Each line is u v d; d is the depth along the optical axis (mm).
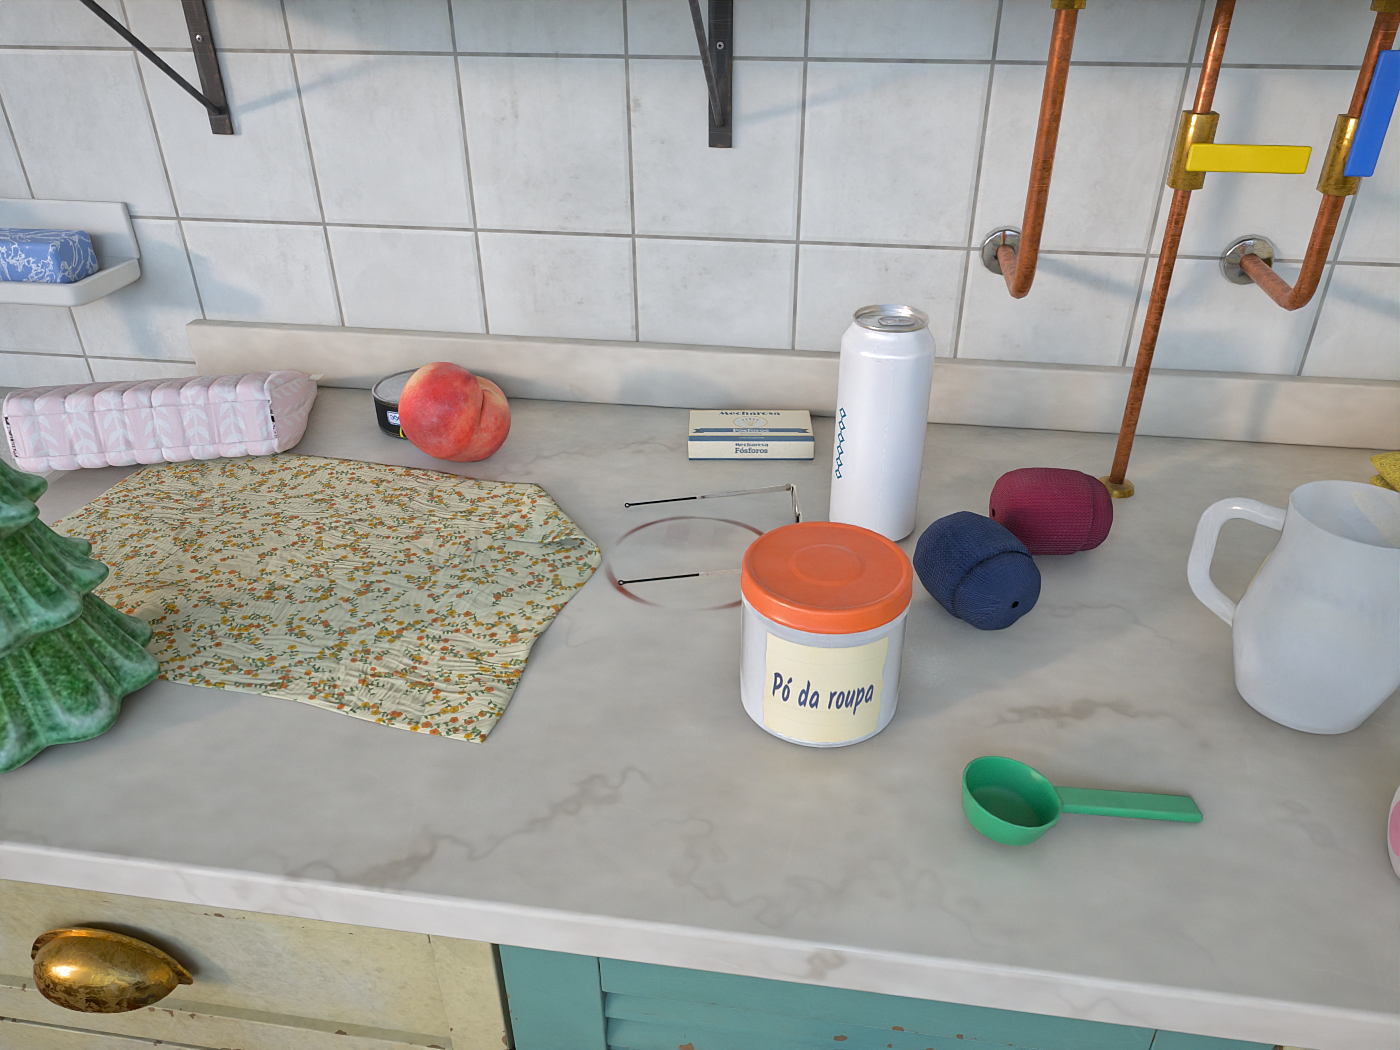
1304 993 455
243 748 591
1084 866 516
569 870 515
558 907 496
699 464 895
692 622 695
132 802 555
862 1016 534
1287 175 833
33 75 944
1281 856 522
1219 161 693
